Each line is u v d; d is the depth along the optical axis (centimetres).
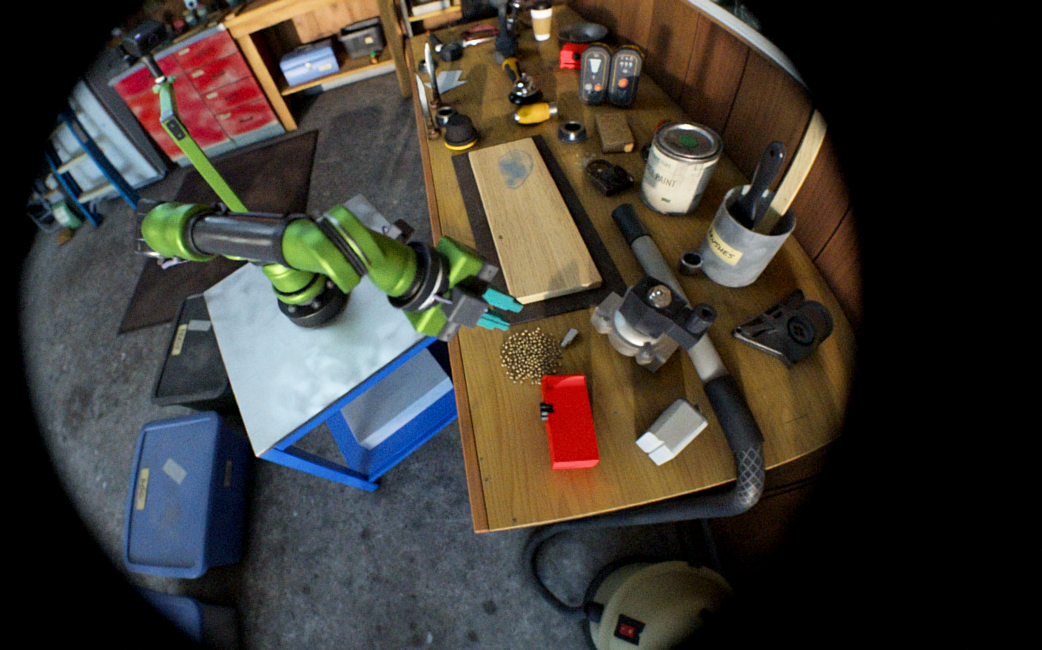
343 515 128.4
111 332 208.0
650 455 42.7
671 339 46.0
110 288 233.1
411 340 80.9
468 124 81.2
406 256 32.0
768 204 48.1
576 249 59.7
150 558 104.0
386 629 105.8
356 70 266.8
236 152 296.3
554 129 82.1
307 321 86.2
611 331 47.3
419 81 76.7
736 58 57.0
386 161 241.9
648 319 42.0
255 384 82.6
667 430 39.0
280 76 295.2
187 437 127.3
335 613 110.6
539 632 98.1
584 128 76.8
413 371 127.2
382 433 121.9
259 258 32.9
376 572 116.1
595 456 40.4
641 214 63.9
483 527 42.8
